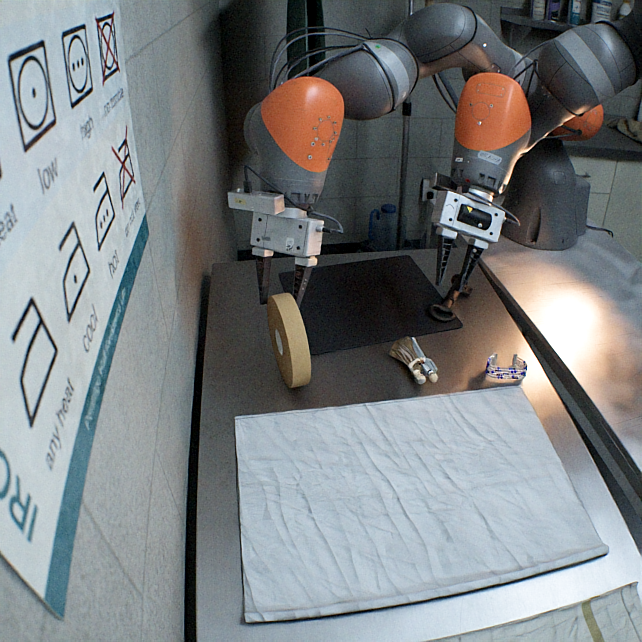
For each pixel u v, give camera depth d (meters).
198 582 0.645
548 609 0.601
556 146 1.276
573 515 0.712
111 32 0.471
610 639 0.548
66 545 0.310
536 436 0.838
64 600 0.287
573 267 1.272
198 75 1.286
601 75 0.722
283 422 0.871
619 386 0.934
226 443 0.839
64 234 0.368
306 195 0.832
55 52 0.329
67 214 0.374
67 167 0.372
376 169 2.564
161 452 0.662
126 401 0.528
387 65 0.849
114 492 0.449
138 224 0.611
